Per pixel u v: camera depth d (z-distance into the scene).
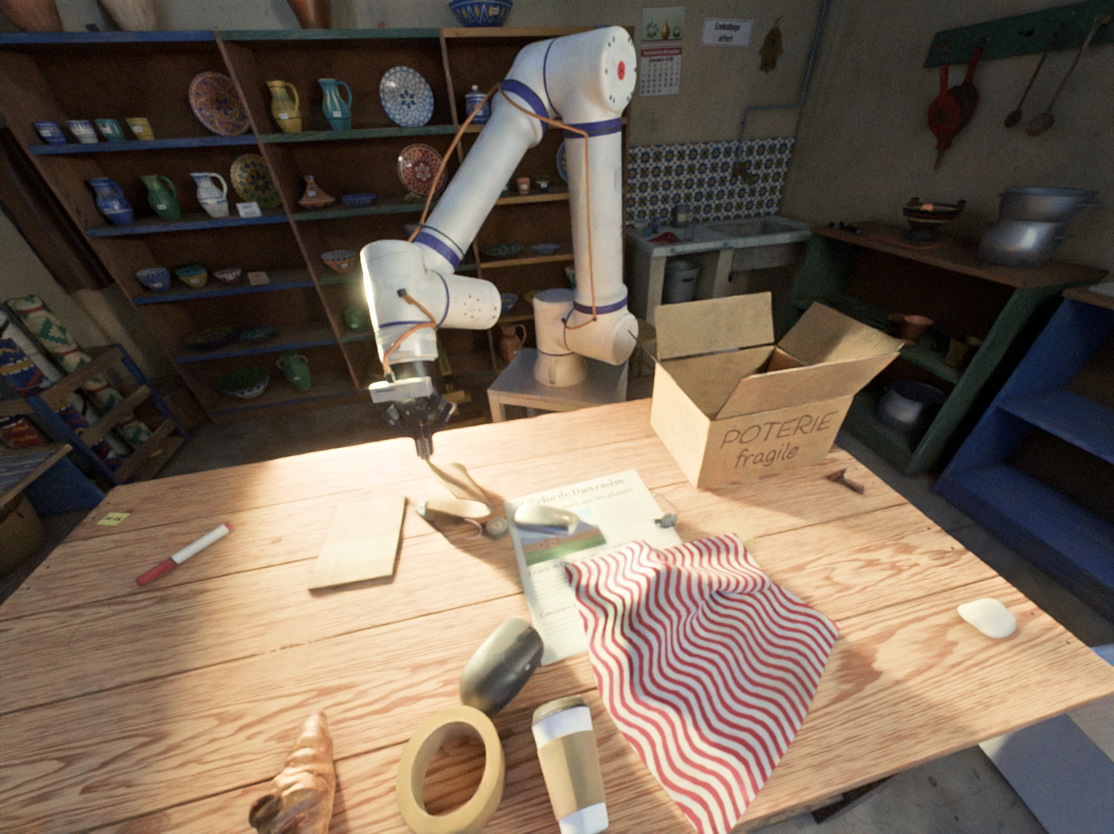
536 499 0.756
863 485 0.727
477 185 0.851
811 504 0.720
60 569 0.674
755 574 0.599
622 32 0.777
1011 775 1.017
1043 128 1.483
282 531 0.720
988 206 1.713
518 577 0.627
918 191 1.965
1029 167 1.571
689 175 2.598
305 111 2.026
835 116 2.322
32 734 0.484
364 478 0.825
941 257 1.622
